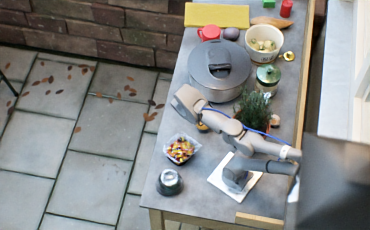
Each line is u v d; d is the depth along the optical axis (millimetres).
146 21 3142
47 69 3486
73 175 3092
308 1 2620
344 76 2269
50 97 3372
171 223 2713
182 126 2262
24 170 3105
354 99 2112
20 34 3476
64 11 3217
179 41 3229
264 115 2028
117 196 3026
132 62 3477
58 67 3495
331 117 2162
